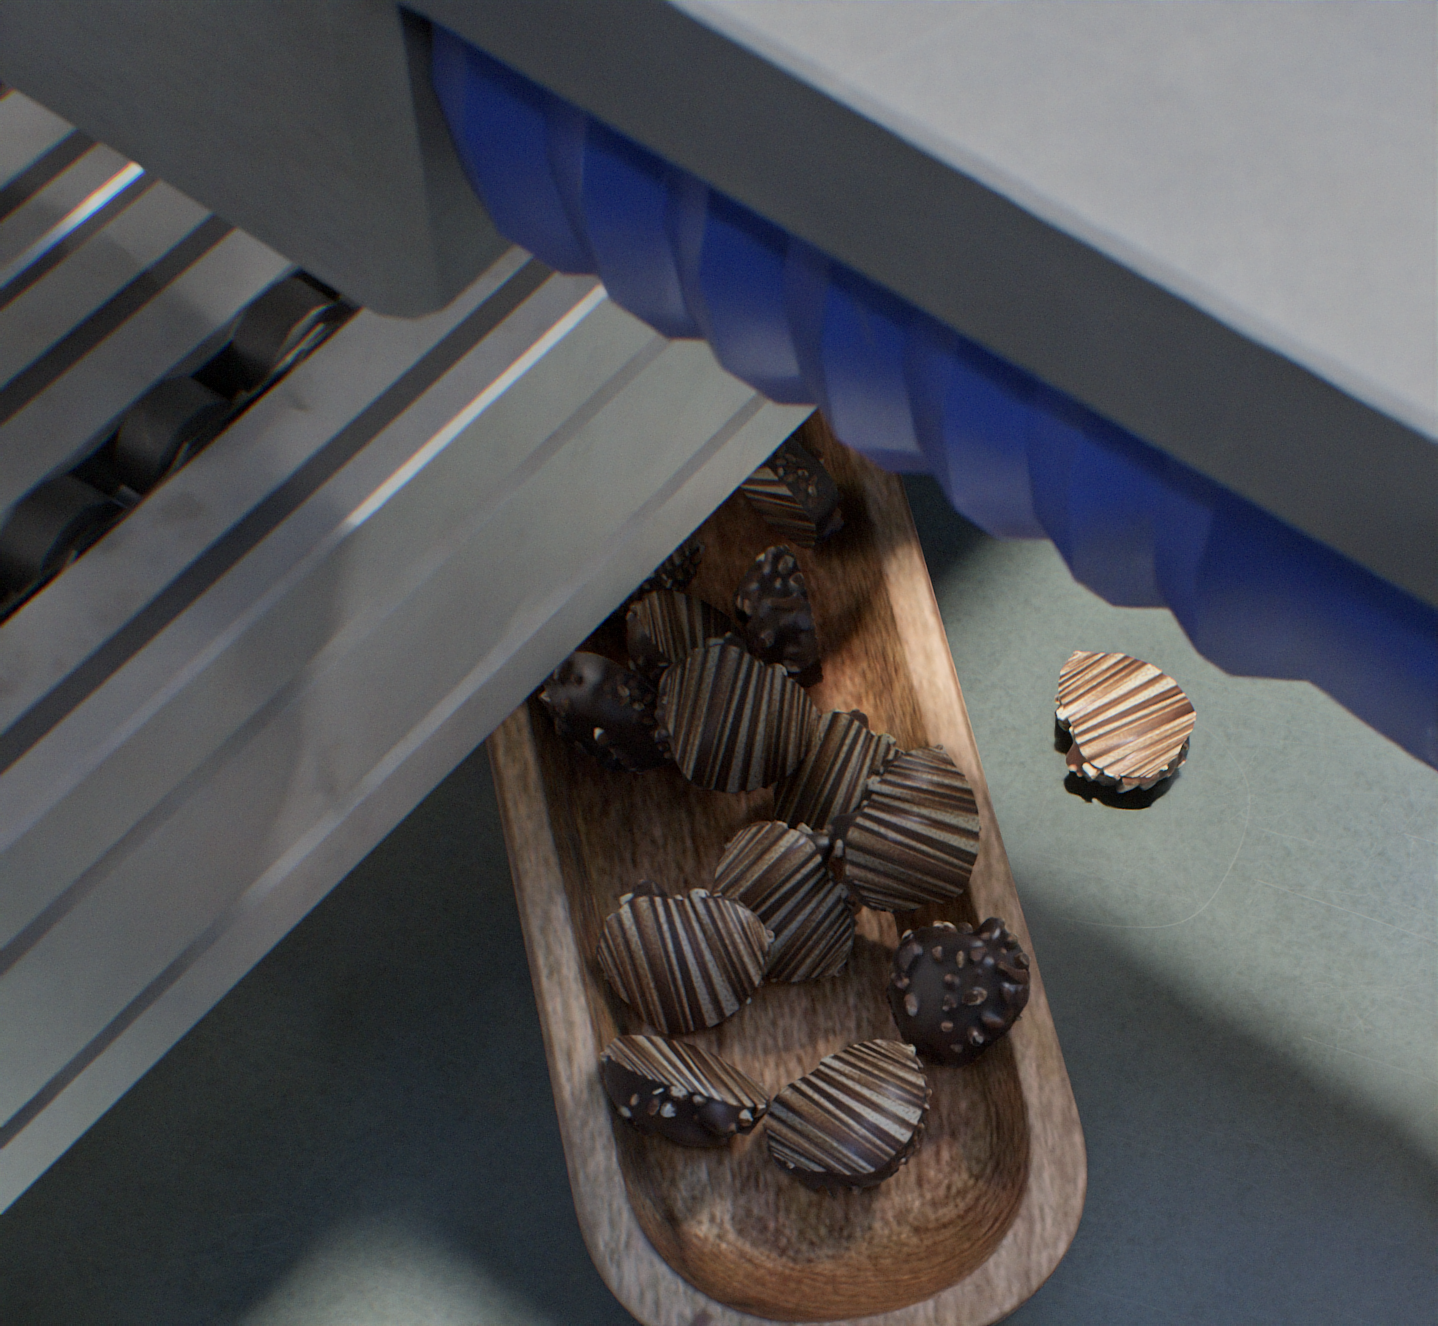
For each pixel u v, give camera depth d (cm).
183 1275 95.9
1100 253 38.2
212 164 57.7
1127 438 48.5
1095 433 48.6
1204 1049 101.7
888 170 39.5
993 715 107.6
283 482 73.5
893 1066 95.0
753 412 87.3
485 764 105.5
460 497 76.3
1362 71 39.6
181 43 55.4
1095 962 103.1
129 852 72.7
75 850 70.6
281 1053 99.8
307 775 77.4
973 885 98.2
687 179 50.6
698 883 100.6
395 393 74.9
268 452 73.7
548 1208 97.6
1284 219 38.3
